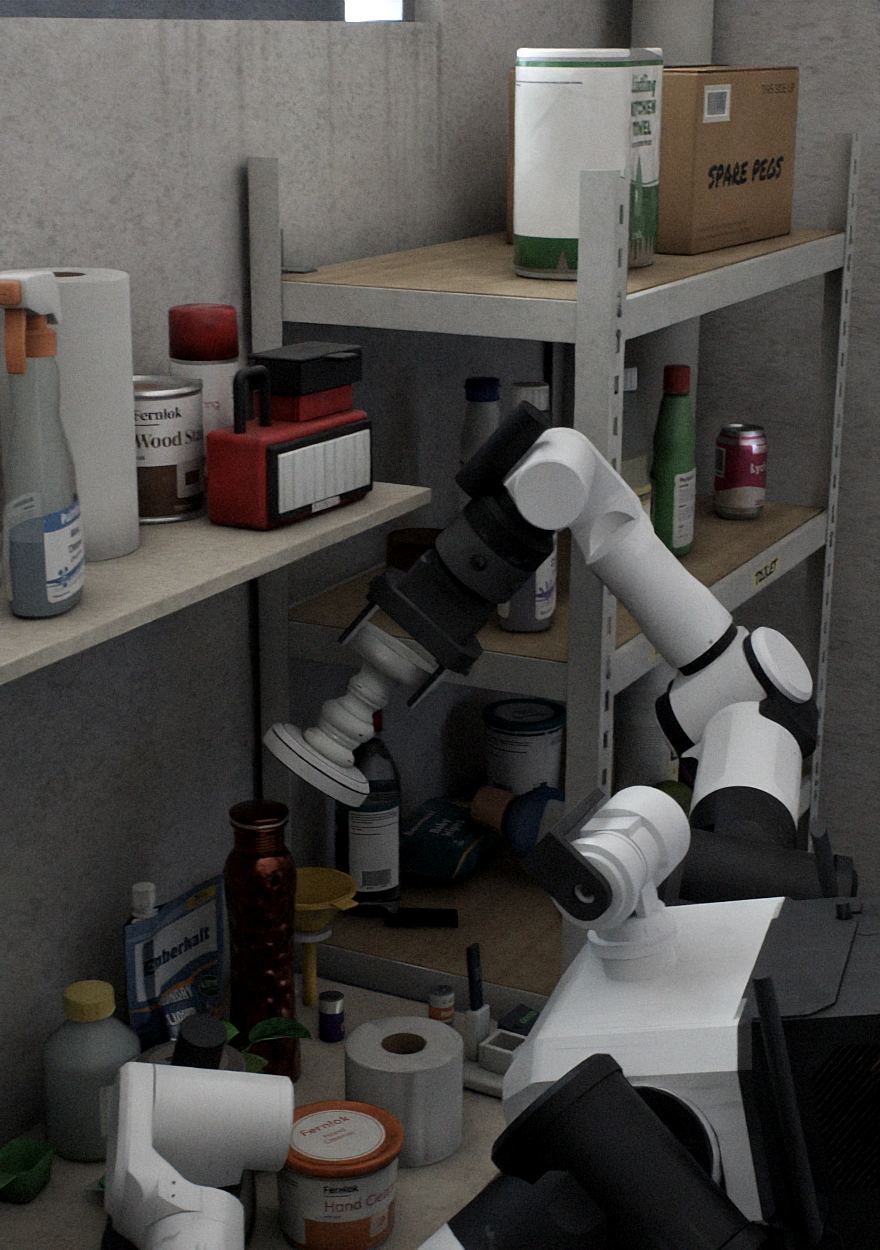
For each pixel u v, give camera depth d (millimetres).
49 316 1520
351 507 1892
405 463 2480
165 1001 2019
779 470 2991
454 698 2696
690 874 1587
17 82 1750
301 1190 1727
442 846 2413
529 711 2649
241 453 1784
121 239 1910
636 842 1385
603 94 2023
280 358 1823
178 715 2107
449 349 2544
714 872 1587
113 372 1667
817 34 2807
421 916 2303
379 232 2345
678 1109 1283
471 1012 2028
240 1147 1392
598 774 2053
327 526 1819
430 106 2413
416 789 2631
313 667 2346
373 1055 1883
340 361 1834
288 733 1950
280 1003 1998
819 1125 1308
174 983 2029
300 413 1836
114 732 2009
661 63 2147
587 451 1845
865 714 3027
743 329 2962
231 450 1788
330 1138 1757
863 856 3087
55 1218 1802
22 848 1902
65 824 1957
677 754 1845
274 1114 1398
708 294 2153
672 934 1400
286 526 1818
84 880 1998
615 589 1845
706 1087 1290
